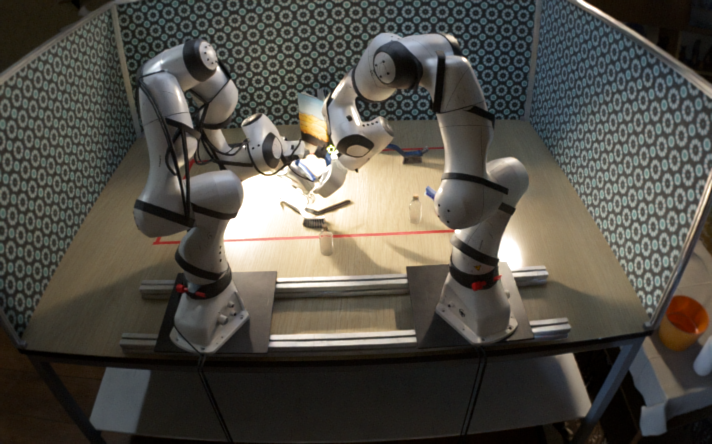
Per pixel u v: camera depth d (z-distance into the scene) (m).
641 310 1.285
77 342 1.250
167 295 1.385
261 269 1.493
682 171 1.085
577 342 1.225
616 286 1.372
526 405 1.623
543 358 1.784
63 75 1.536
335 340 1.227
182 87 1.120
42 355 1.229
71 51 1.577
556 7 1.774
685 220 1.082
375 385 1.735
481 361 1.261
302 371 1.261
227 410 1.651
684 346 1.417
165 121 0.974
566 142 1.839
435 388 1.713
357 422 1.613
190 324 1.170
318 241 1.592
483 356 1.233
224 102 1.258
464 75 1.001
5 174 1.217
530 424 1.559
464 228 1.053
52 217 1.491
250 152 1.410
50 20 3.842
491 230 1.133
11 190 1.250
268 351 1.223
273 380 1.760
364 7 1.958
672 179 1.135
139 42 1.992
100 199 1.833
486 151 1.031
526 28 2.007
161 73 1.040
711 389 1.306
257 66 2.095
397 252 1.539
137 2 1.883
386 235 1.606
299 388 1.731
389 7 1.959
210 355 1.224
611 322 1.261
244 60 2.076
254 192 1.827
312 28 2.006
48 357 1.249
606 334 1.229
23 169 1.315
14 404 1.836
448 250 1.539
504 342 1.223
